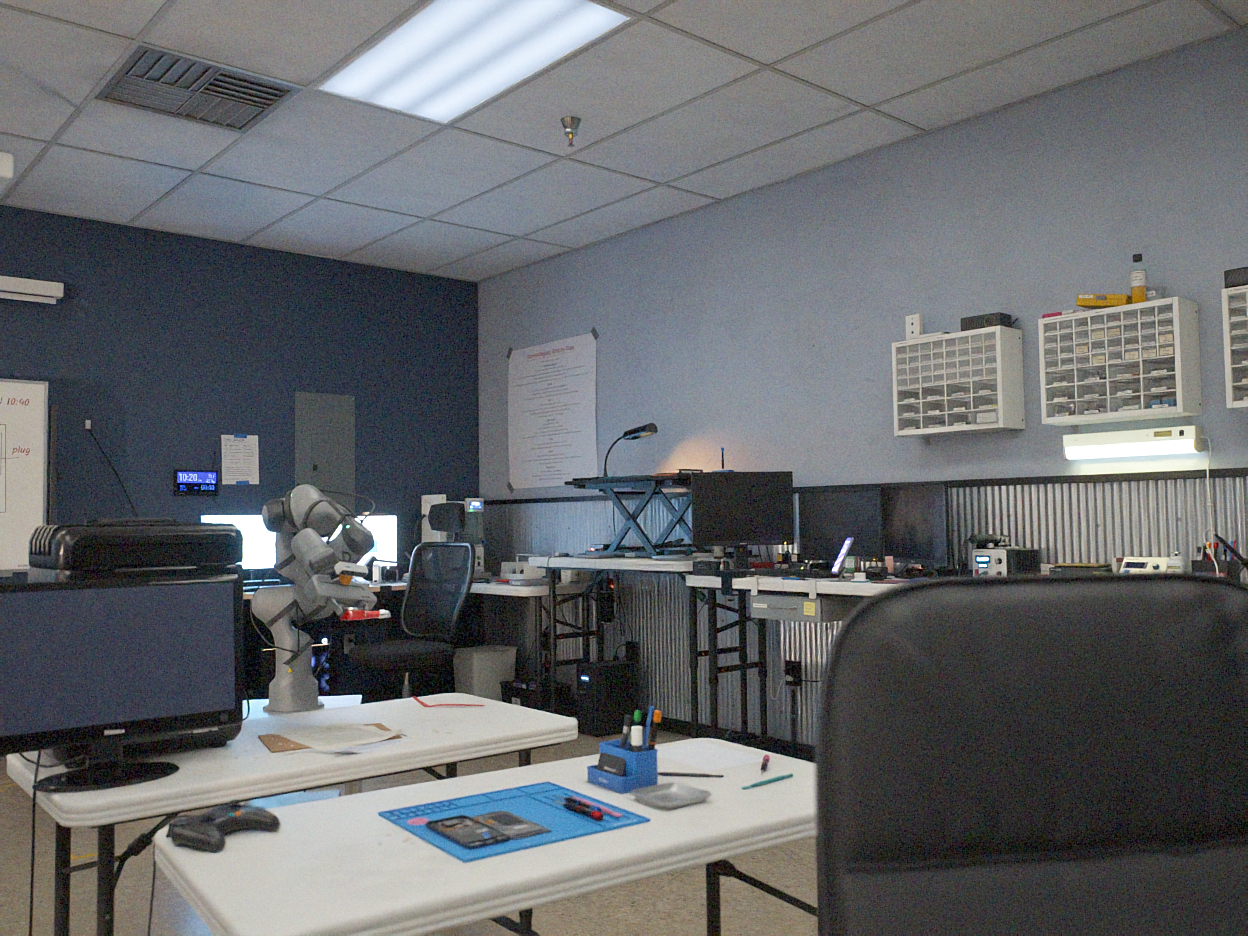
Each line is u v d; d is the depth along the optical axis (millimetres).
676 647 5585
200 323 5952
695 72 3880
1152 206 3790
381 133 4443
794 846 3611
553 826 1739
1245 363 3503
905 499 4231
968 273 4346
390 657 5347
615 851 1611
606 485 5364
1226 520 3560
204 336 5963
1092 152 3962
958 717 893
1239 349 3441
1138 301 3664
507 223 5802
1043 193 4106
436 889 1454
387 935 1378
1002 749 888
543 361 6582
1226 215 3602
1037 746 895
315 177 4993
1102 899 867
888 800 867
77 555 2212
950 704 896
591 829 1719
